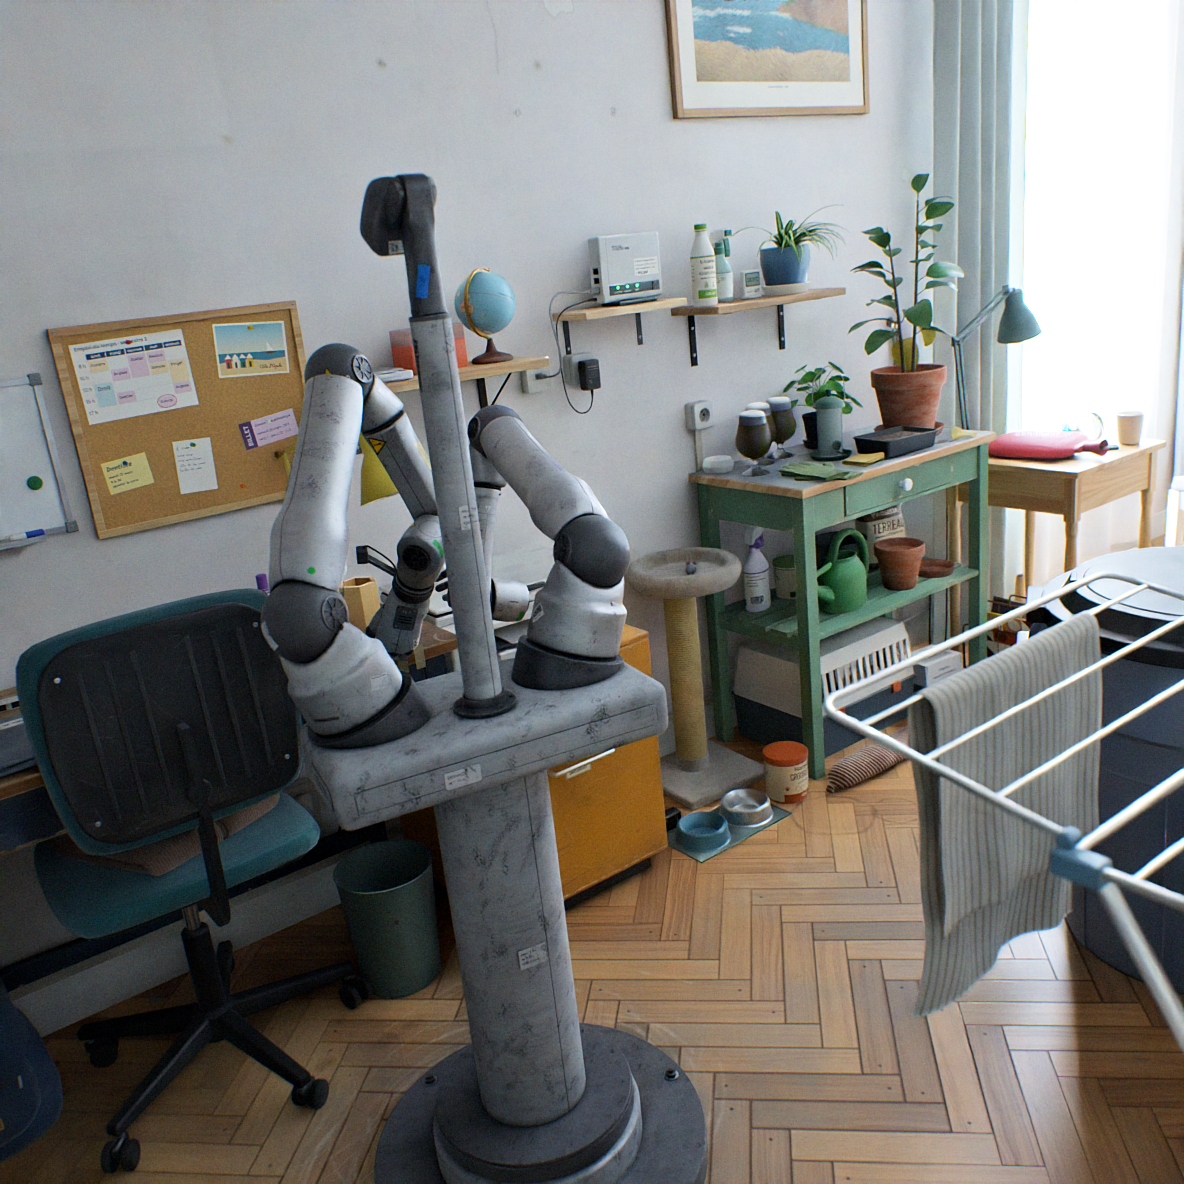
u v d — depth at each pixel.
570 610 1.555
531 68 2.513
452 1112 1.723
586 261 2.699
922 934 2.256
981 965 1.223
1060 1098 1.806
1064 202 3.789
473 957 1.607
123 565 2.172
